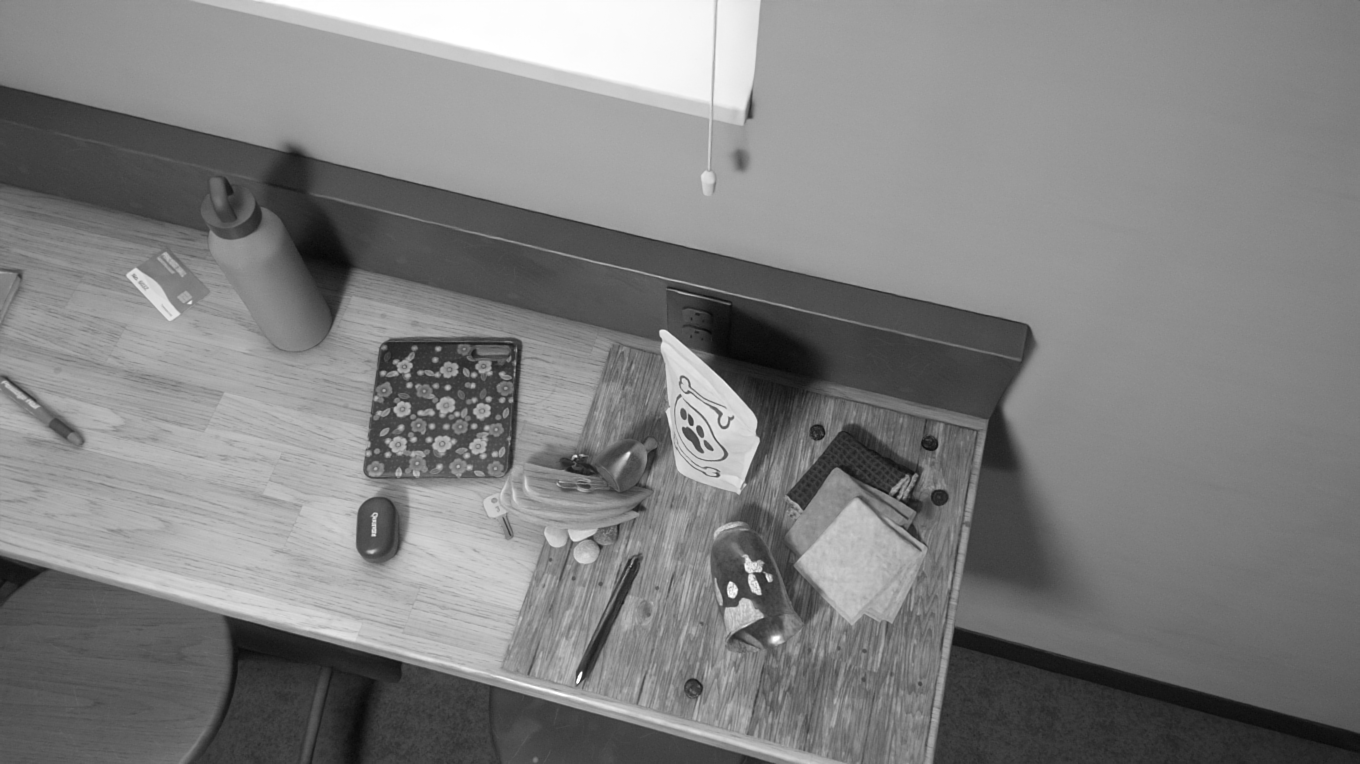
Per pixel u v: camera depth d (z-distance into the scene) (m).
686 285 1.194
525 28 1.007
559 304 1.302
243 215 1.115
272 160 1.250
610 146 1.097
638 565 1.192
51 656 1.437
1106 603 1.789
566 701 1.156
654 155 1.091
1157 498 1.441
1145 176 0.950
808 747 1.123
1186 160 0.923
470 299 1.341
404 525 1.219
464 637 1.168
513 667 1.153
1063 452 1.399
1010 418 1.359
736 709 1.138
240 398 1.281
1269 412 1.209
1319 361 1.110
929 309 1.181
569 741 1.400
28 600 1.465
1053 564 1.710
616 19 1.013
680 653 1.161
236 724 2.083
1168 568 1.615
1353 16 0.771
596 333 1.324
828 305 1.182
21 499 1.226
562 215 1.224
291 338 1.278
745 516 1.225
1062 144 0.942
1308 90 0.833
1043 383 1.271
